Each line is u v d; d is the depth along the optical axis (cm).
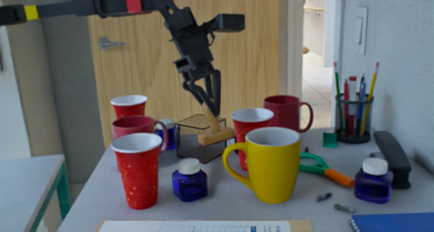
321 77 578.1
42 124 215.2
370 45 99.4
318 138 93.7
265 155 62.1
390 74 89.4
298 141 63.1
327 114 410.4
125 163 62.9
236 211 64.4
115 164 84.6
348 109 87.5
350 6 111.6
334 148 87.5
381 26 92.7
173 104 224.4
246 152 64.7
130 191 64.9
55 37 225.8
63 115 239.2
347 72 116.7
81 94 235.8
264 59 218.7
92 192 73.0
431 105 73.6
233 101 225.0
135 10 65.2
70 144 244.7
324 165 76.8
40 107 213.8
